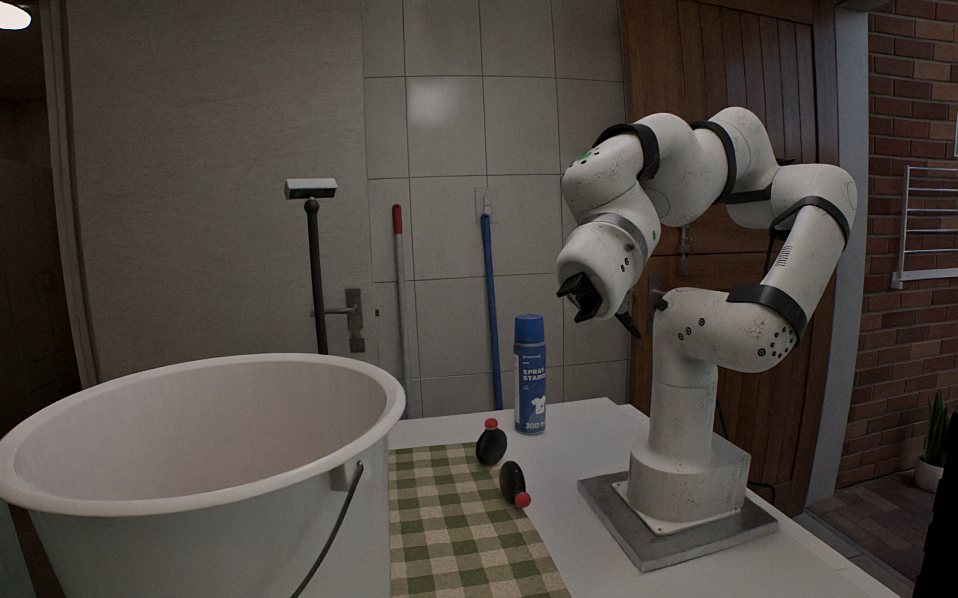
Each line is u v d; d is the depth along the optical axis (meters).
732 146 0.484
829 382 1.673
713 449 0.557
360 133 1.296
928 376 1.844
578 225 0.448
